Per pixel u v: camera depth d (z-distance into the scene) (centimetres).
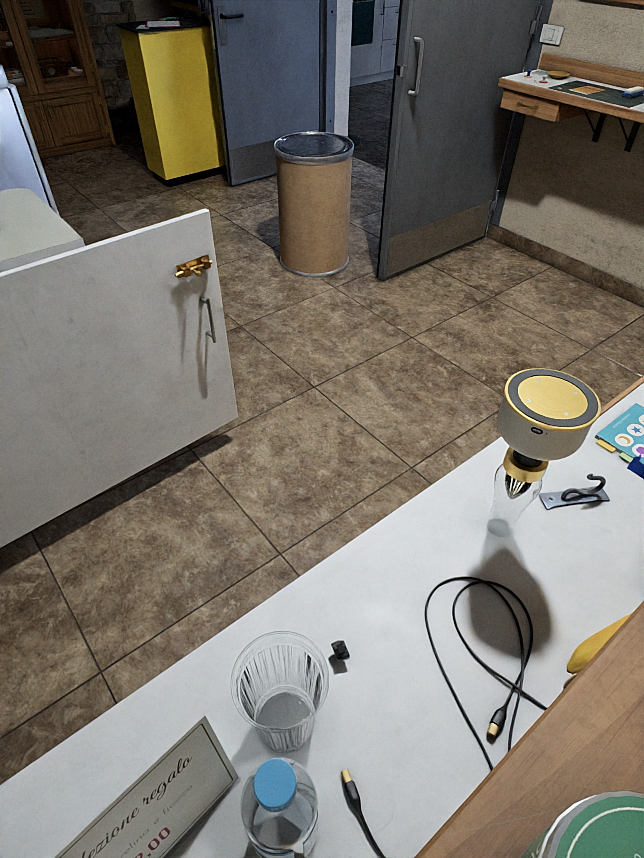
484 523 83.7
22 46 401.2
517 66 283.1
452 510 85.4
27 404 149.0
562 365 258.7
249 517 194.1
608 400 241.0
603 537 82.1
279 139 291.1
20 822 56.3
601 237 297.8
